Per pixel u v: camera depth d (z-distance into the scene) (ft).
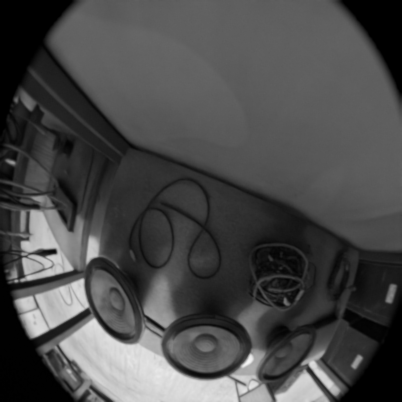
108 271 0.664
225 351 0.652
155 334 0.846
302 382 1.025
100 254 0.977
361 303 0.636
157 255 0.988
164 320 0.910
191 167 1.174
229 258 0.985
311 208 0.817
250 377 1.274
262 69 0.227
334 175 0.386
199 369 0.595
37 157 0.682
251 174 0.817
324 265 0.950
